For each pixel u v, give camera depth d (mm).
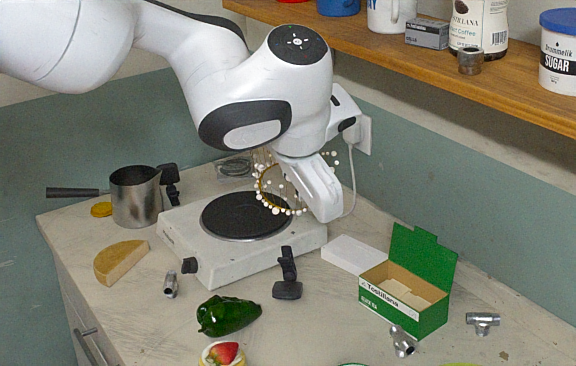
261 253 1281
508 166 1087
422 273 1165
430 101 1209
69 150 1573
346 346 1110
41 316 1672
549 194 1029
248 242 1307
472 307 1181
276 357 1095
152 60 1613
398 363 1067
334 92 932
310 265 1326
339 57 1412
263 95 785
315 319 1177
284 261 1236
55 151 1556
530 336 1102
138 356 1112
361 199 1451
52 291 1666
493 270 1177
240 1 1317
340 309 1198
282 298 1207
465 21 904
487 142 1115
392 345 1106
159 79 1638
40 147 1533
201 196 1602
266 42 784
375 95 1341
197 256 1279
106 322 1195
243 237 1310
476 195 1168
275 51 773
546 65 801
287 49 774
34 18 578
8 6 563
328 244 1346
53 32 592
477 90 830
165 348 1127
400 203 1360
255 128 795
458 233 1232
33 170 1542
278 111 792
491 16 890
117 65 661
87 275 1330
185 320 1192
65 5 599
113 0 668
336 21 1143
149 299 1252
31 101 1489
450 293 1221
